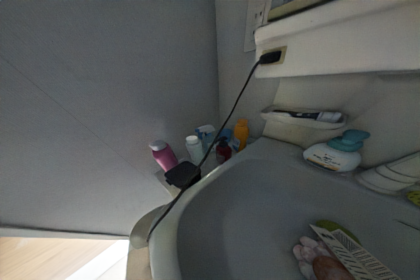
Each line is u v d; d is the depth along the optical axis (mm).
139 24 239
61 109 226
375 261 190
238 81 408
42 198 276
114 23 217
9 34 161
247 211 313
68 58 202
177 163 349
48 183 269
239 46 339
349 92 235
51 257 668
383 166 213
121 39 233
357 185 237
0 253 702
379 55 119
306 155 297
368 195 225
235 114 514
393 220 215
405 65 115
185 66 346
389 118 207
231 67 394
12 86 181
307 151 297
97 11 198
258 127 471
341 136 244
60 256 669
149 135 381
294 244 251
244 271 219
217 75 447
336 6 111
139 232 323
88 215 378
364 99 220
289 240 257
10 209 249
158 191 563
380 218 228
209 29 339
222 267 218
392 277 177
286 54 165
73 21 188
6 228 254
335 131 273
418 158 175
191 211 237
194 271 172
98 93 250
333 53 137
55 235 332
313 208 302
